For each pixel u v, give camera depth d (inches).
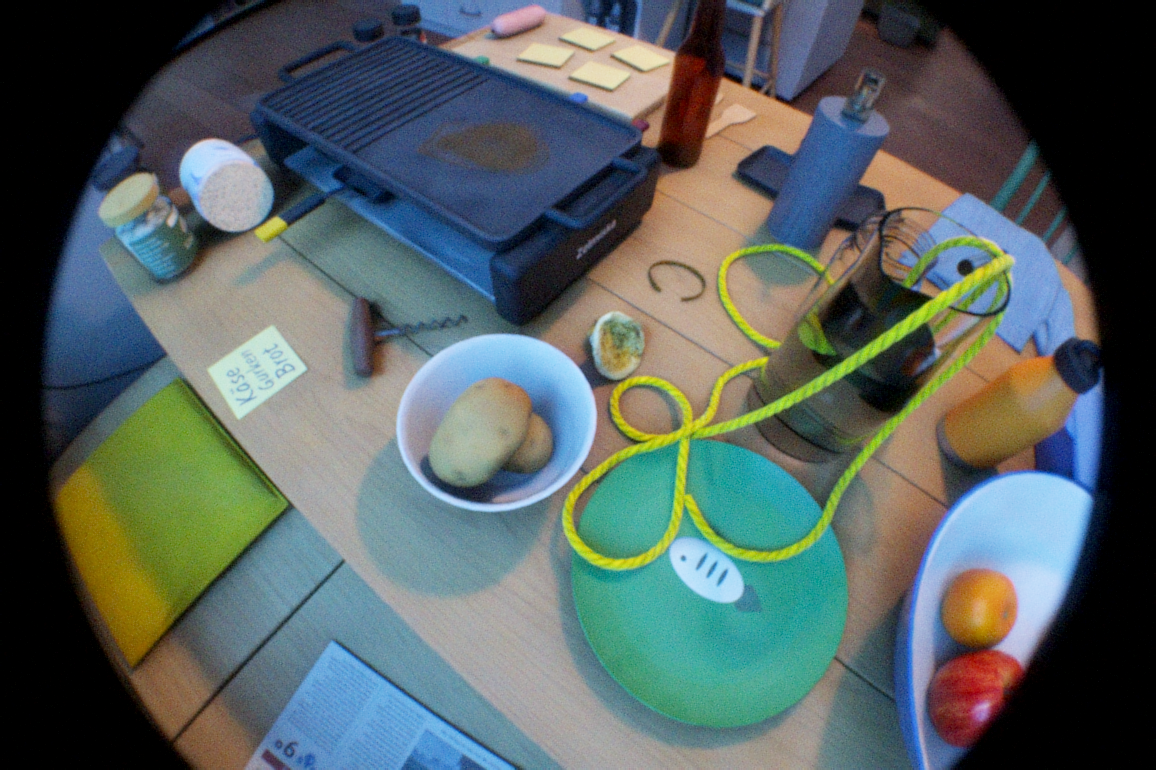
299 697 20.52
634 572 13.42
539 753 20.20
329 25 98.35
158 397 26.87
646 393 16.67
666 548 13.79
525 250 15.16
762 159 23.95
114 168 16.60
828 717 11.76
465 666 12.24
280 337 17.30
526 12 28.47
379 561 13.51
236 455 25.56
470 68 20.65
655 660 12.23
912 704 9.07
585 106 18.61
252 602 22.75
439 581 13.32
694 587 13.25
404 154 17.12
